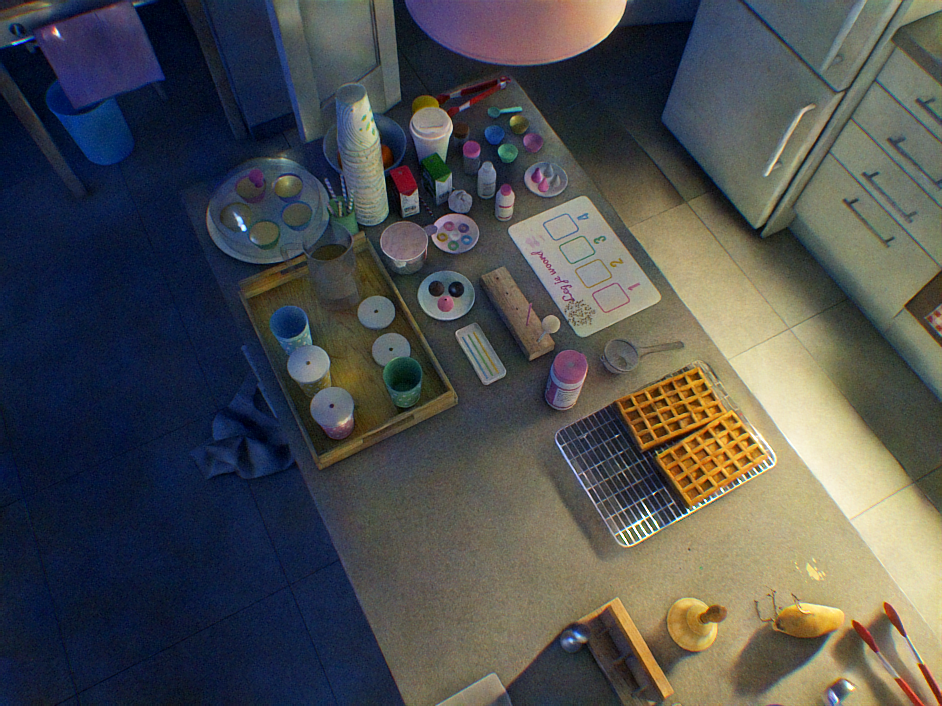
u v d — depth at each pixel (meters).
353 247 1.521
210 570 2.136
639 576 1.262
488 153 1.681
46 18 2.173
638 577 1.261
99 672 2.009
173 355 2.446
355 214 1.509
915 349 2.426
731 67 2.424
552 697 1.175
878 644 1.219
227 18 2.407
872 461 2.319
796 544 1.291
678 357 1.453
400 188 1.526
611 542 1.287
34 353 2.441
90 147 2.714
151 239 2.654
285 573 2.135
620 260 1.549
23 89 2.973
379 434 1.343
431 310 1.489
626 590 1.251
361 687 2.003
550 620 1.227
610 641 1.191
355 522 1.295
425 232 1.503
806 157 2.381
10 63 3.037
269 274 1.460
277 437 2.320
